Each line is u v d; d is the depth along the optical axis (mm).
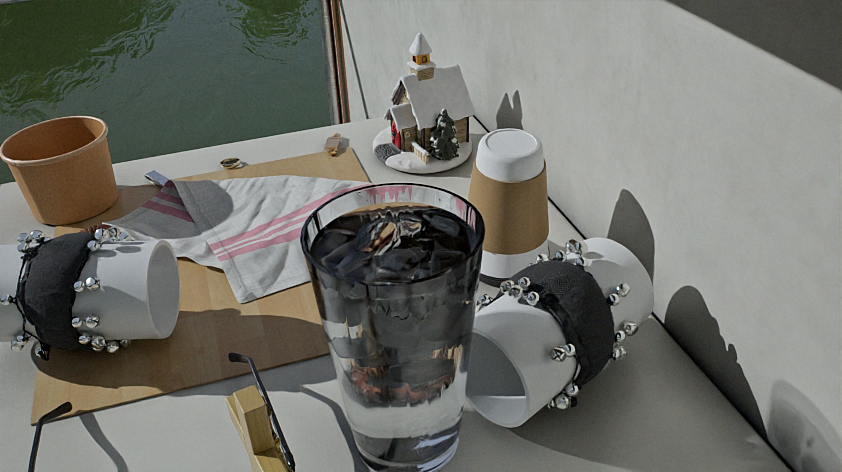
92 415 476
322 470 436
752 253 428
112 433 463
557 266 455
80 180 643
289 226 623
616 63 526
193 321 546
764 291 425
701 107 446
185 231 642
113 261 486
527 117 691
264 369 505
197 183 686
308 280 580
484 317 432
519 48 677
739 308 450
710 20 422
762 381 442
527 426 458
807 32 356
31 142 681
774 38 378
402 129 711
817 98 359
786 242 400
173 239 632
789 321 410
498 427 458
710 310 479
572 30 577
